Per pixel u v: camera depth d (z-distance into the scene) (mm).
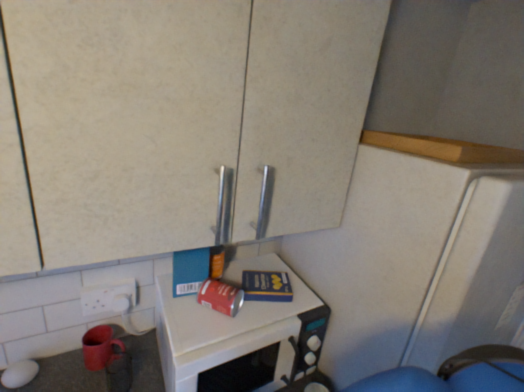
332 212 717
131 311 892
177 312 701
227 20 439
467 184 492
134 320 909
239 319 703
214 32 436
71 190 416
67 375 762
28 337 766
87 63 374
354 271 737
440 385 257
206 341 627
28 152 376
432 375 269
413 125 1273
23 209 395
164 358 728
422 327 573
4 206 383
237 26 450
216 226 515
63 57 360
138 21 385
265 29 473
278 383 770
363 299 713
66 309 790
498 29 1100
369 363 704
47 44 348
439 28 1138
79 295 794
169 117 447
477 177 503
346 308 770
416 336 597
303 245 945
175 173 483
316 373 859
